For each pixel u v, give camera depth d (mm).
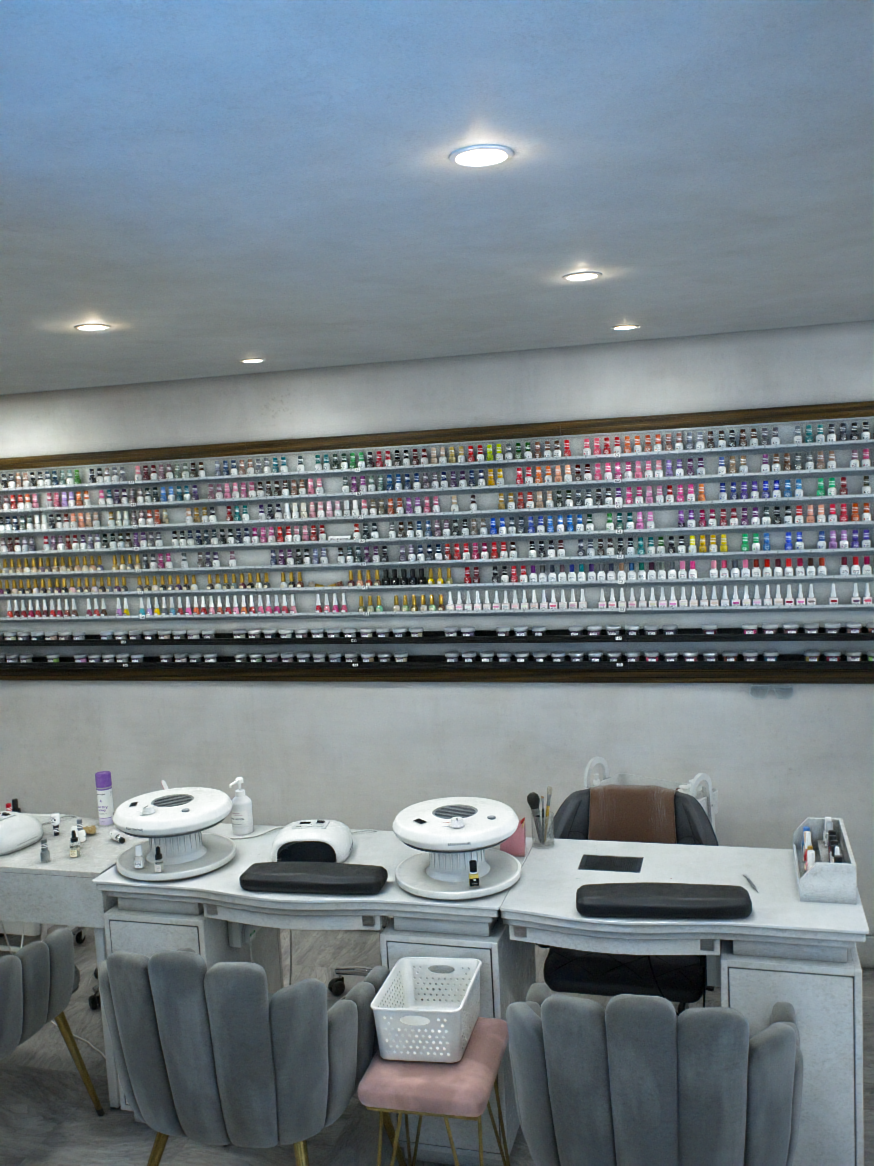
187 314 2711
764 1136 1987
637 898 2544
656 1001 1932
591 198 1762
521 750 4083
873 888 3781
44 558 4567
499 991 2706
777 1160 2023
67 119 1264
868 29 1121
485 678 4061
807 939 2478
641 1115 1975
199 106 1244
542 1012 2025
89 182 1523
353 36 1071
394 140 1406
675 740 3915
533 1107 2111
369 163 1503
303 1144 2402
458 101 1273
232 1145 2972
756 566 3724
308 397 4155
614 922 2538
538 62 1164
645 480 3778
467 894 2694
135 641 4373
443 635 4078
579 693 3994
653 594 3839
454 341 3536
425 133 1384
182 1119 2330
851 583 3674
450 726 4152
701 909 2509
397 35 1074
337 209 1746
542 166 1562
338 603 4214
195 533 4352
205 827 2992
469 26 1062
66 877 3082
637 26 1083
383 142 1412
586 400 3859
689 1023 1919
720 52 1163
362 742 4264
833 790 3780
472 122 1351
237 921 2882
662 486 3812
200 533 4346
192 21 1017
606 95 1279
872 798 3746
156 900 2996
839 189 1788
